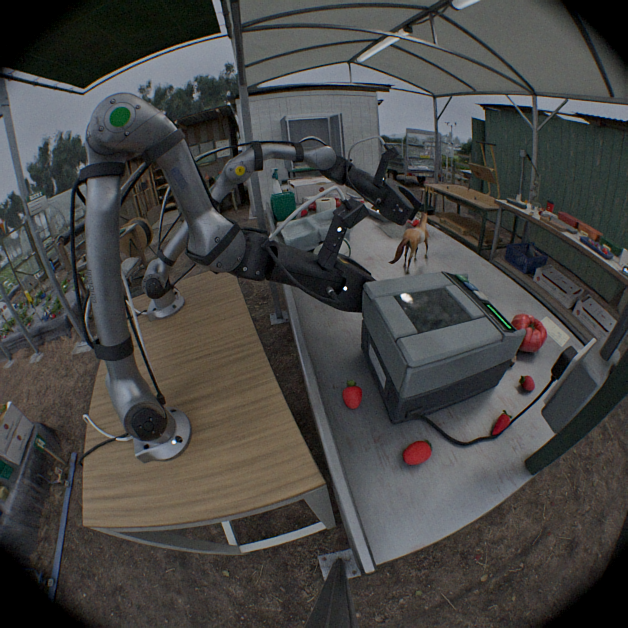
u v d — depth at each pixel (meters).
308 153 0.576
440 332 0.312
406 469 0.307
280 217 1.183
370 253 0.876
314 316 0.619
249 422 0.367
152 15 0.336
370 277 0.456
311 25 0.813
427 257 0.829
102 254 0.194
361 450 0.344
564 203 2.037
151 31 0.437
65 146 26.284
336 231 0.385
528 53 0.661
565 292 1.344
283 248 0.398
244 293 2.385
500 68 1.102
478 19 0.607
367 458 0.332
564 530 0.401
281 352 1.728
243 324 0.567
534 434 0.286
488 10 0.474
